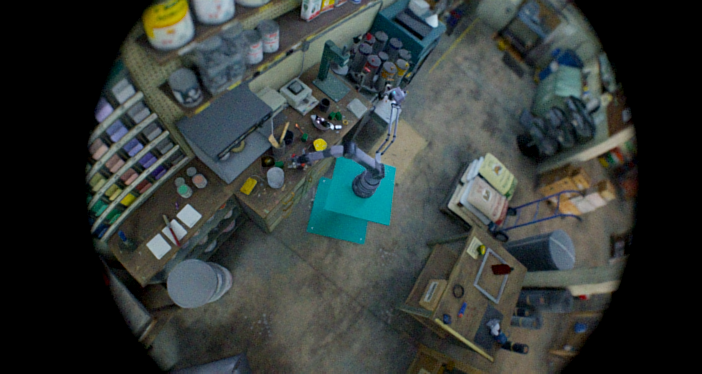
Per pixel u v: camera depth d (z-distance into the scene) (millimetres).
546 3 4372
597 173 4790
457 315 1797
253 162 1696
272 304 2182
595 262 3788
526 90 4881
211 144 1224
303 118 1943
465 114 3923
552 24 4603
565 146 3722
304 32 1343
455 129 3722
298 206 2580
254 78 1547
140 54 793
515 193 3658
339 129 2010
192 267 1478
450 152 3520
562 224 3791
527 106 4660
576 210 3522
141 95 875
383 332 2388
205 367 1525
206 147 1211
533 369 2714
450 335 2577
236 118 1316
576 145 3473
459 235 2344
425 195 3123
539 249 2594
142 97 886
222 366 1548
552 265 2448
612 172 5121
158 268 1291
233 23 879
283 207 1982
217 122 1275
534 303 2003
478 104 4132
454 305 1819
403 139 3334
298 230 2494
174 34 711
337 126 2000
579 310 3296
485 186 2762
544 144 3657
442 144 3526
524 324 1915
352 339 2279
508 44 5404
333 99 2085
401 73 2241
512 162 3886
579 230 3901
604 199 3126
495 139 3947
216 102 1312
